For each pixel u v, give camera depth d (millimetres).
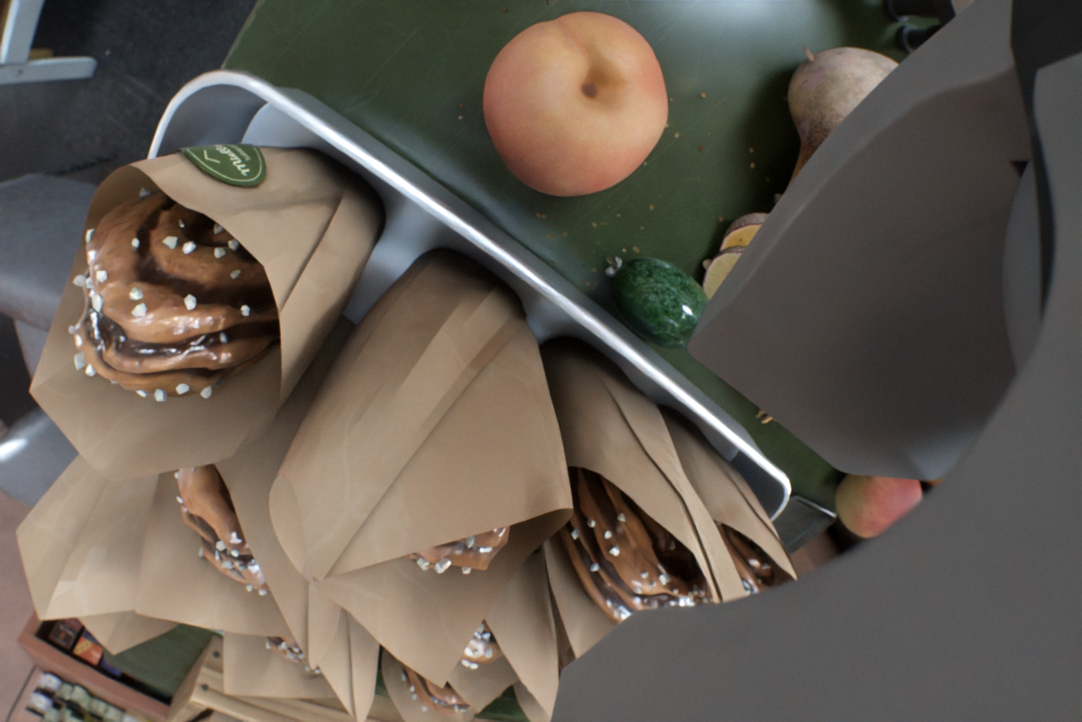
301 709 206
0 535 1078
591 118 140
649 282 221
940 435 71
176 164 99
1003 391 57
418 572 146
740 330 78
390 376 116
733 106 203
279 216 120
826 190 52
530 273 182
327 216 145
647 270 223
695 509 193
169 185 94
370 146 176
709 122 208
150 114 823
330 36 171
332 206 154
